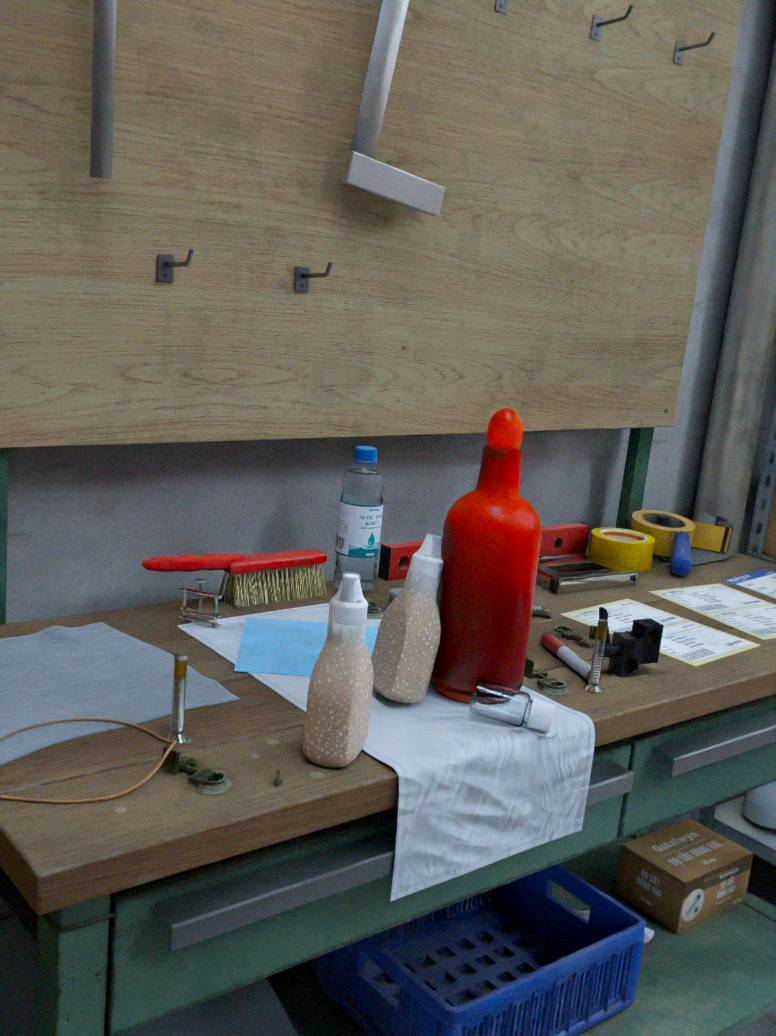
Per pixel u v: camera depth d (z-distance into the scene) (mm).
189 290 1370
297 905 1007
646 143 1811
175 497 1538
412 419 1647
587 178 1748
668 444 2201
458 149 1575
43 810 932
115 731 1088
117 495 1482
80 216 1264
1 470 1299
